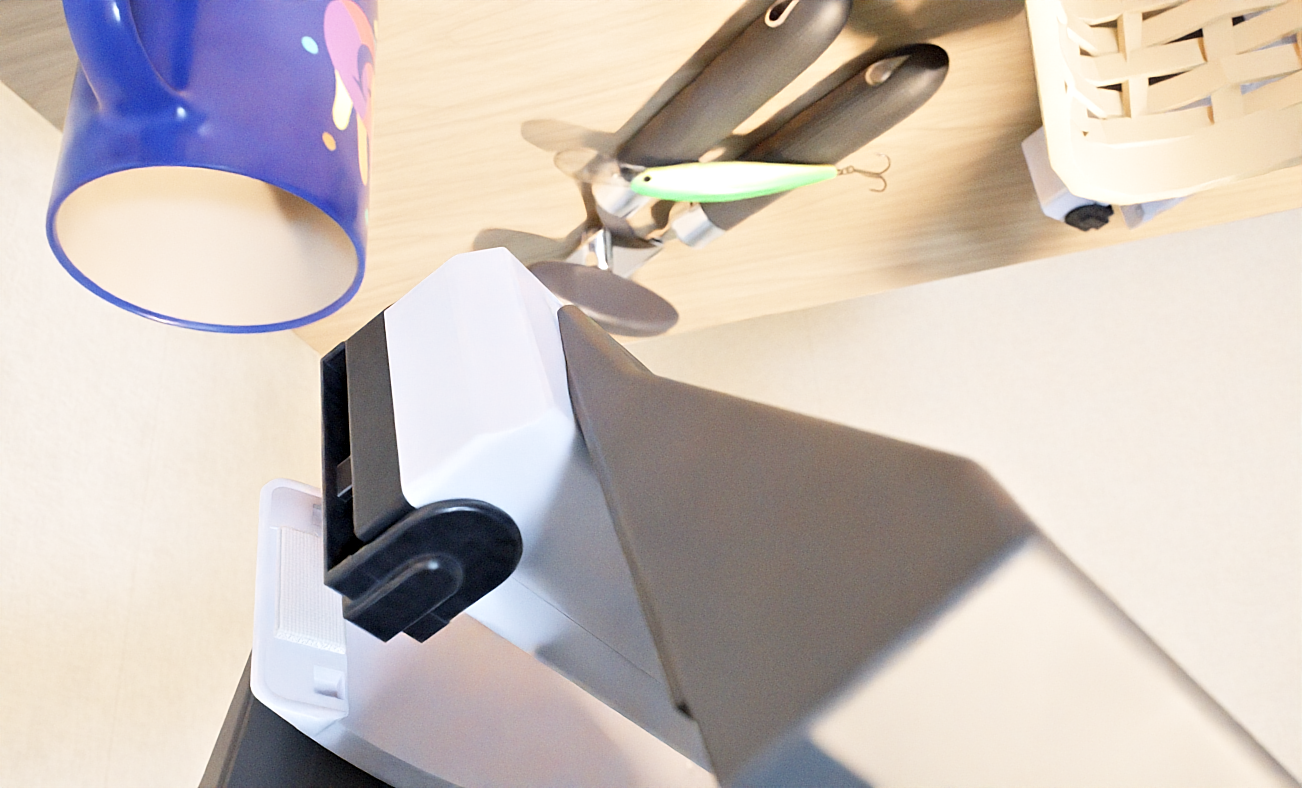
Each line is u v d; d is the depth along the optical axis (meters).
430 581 0.102
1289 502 0.932
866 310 1.120
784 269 0.501
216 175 0.348
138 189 0.326
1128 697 0.055
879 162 0.435
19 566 0.618
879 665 0.052
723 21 0.362
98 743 0.651
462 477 0.099
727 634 0.062
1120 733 0.056
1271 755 0.060
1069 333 1.048
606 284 0.447
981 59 0.386
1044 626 0.052
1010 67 0.391
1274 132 0.290
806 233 0.476
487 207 0.444
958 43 0.379
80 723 0.640
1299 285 1.006
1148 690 0.055
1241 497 0.944
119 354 0.734
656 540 0.075
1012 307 1.076
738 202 0.418
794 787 0.055
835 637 0.055
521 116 0.397
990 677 0.053
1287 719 0.866
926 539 0.055
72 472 0.671
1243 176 0.293
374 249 0.465
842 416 1.079
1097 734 0.056
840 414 1.080
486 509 0.100
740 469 0.072
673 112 0.381
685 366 1.152
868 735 0.054
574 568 0.109
